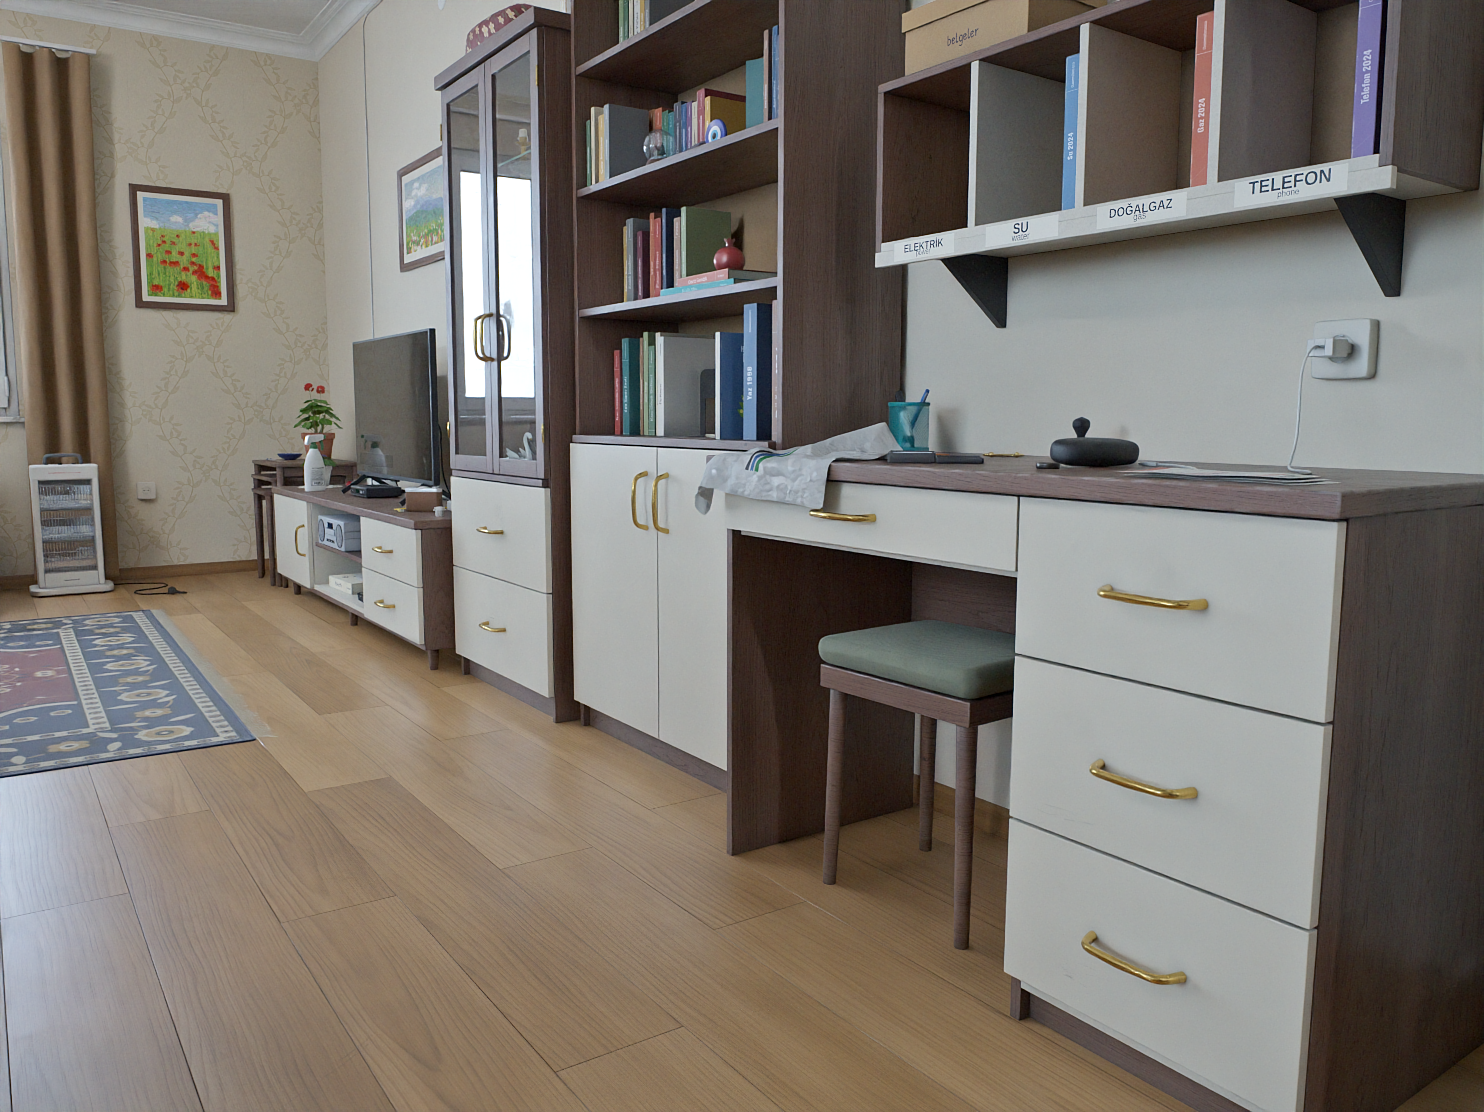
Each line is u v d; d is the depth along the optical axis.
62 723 2.976
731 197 2.786
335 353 5.924
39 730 2.909
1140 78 1.718
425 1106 1.337
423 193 4.641
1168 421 1.842
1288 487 1.142
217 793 2.443
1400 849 1.262
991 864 2.073
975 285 2.057
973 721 1.690
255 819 2.287
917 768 2.401
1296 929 1.173
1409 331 1.523
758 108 2.459
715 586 2.371
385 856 2.100
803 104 2.126
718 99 2.577
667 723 2.577
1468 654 1.314
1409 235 1.514
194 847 2.136
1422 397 1.515
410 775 2.574
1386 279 1.507
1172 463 1.724
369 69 5.153
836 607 2.197
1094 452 1.562
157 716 3.050
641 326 2.966
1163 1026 1.318
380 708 3.161
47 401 5.297
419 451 4.093
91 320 5.275
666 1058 1.442
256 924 1.814
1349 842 1.188
